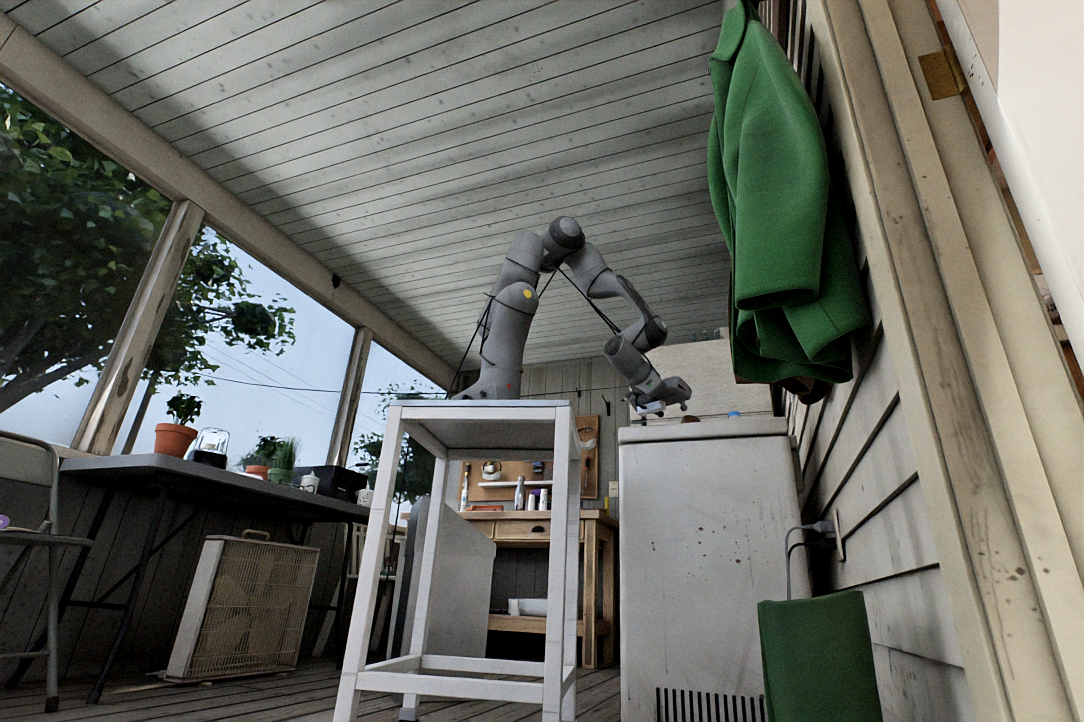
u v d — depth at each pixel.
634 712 1.290
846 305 0.732
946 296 0.606
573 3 1.794
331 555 3.128
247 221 2.819
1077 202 0.546
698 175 2.482
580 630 3.059
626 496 1.506
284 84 2.137
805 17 1.017
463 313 3.802
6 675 1.739
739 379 1.265
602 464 3.968
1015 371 0.552
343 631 3.154
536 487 4.061
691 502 1.436
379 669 1.067
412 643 1.304
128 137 2.286
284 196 2.751
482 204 2.736
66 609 1.907
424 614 1.328
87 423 2.090
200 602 1.933
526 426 1.281
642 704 1.291
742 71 1.026
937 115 0.698
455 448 1.505
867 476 0.881
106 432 2.100
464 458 1.487
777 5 1.157
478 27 1.885
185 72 2.108
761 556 1.325
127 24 1.938
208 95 2.202
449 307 3.732
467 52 1.974
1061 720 0.442
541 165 2.471
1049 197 0.558
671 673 1.295
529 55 1.973
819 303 0.753
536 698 0.922
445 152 2.425
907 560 0.683
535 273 1.500
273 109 2.251
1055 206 0.552
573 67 2.009
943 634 0.581
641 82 2.054
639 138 2.301
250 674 2.061
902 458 0.663
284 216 2.899
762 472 1.401
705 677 1.266
